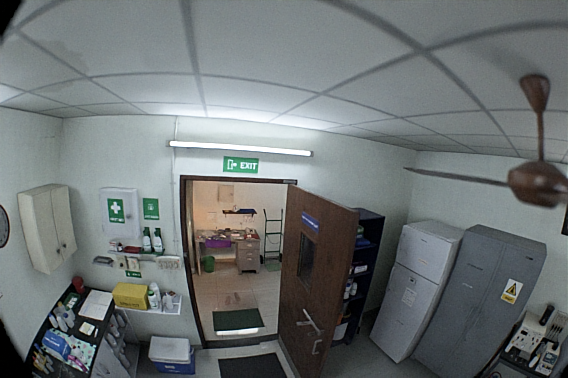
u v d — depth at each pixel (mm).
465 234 1400
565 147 390
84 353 426
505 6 101
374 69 505
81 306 812
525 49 152
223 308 2538
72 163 1025
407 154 2404
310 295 1335
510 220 1220
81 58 286
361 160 2114
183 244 1533
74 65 300
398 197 2430
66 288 808
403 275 1814
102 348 626
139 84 634
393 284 1918
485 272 1126
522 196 263
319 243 1269
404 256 1845
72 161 1023
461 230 1690
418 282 1621
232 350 1780
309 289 1415
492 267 1072
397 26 289
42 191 607
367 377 1439
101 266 1207
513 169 291
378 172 2232
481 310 1039
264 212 4026
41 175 691
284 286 1860
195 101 996
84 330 614
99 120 1109
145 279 1408
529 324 534
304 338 1371
